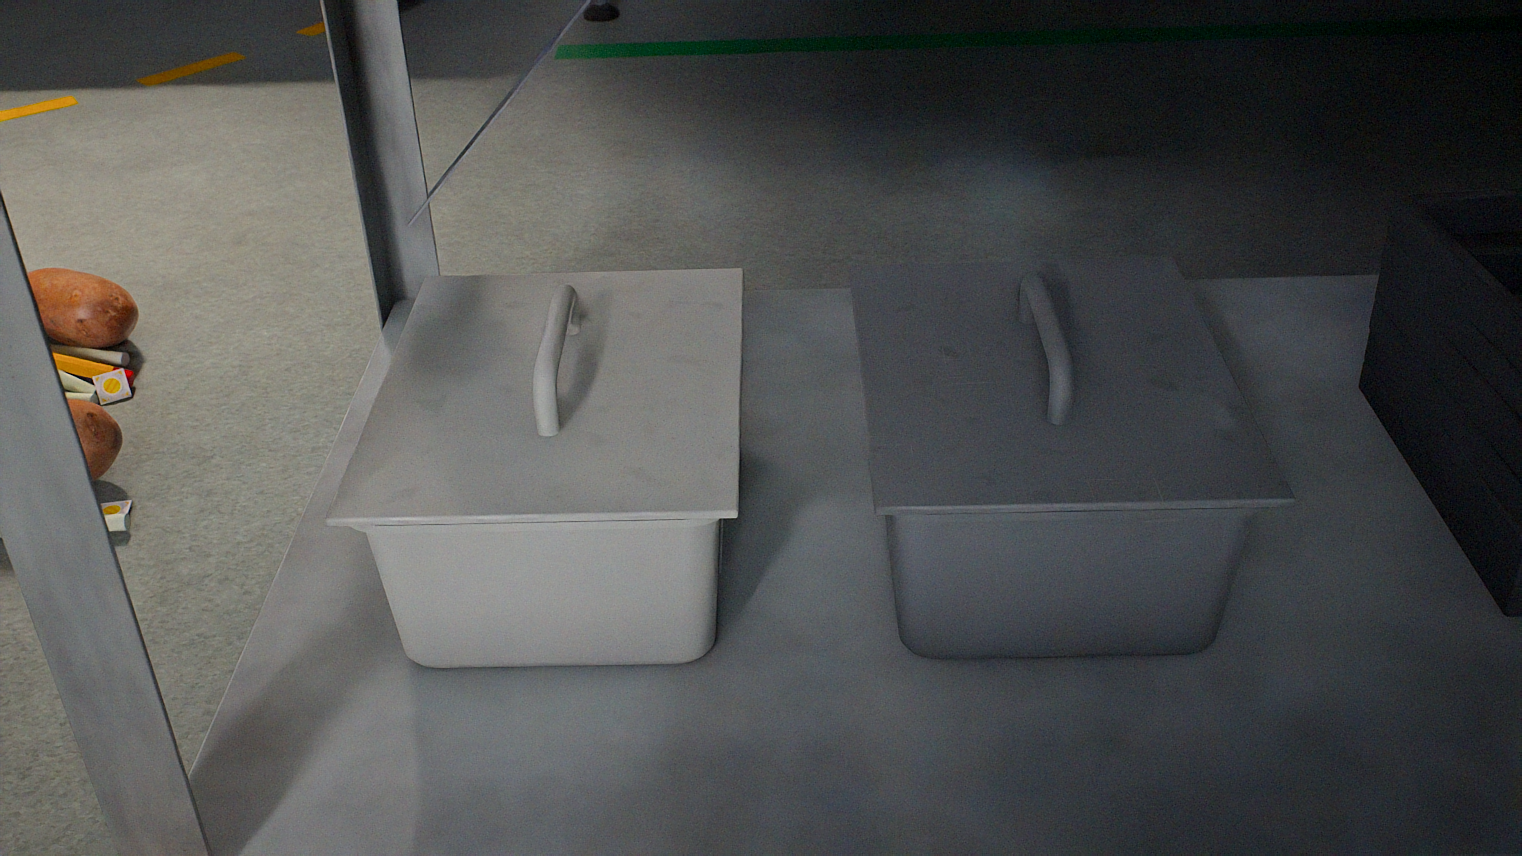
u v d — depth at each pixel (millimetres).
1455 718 626
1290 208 1325
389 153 925
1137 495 604
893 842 581
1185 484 609
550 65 1708
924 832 584
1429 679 646
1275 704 636
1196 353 696
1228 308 927
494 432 660
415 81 1679
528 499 616
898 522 625
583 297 764
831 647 677
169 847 565
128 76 1727
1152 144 1456
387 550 629
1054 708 639
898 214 1343
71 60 1782
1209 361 690
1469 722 624
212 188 1446
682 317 742
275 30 1851
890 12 1826
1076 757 615
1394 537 730
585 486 623
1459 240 775
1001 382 680
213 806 609
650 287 771
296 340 1186
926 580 635
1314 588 699
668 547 626
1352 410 826
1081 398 667
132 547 963
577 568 633
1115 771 607
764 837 585
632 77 1665
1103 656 665
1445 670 650
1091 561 628
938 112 1546
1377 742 616
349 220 1373
